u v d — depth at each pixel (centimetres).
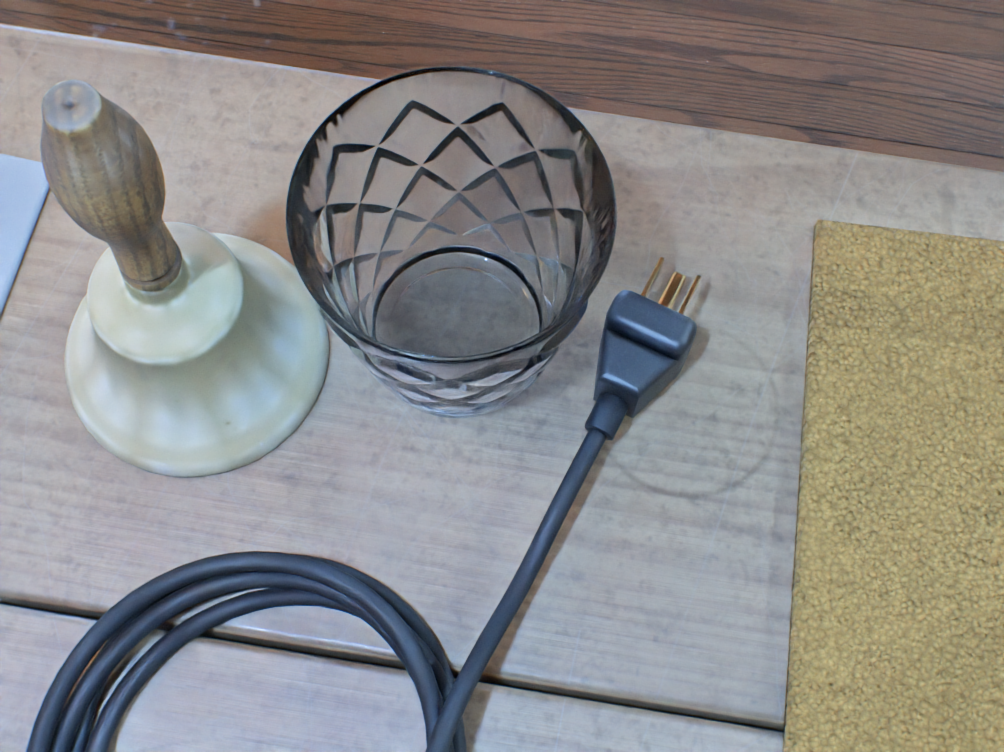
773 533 44.6
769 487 45.1
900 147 148.4
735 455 45.4
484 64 150.9
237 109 49.3
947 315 46.7
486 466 45.2
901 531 44.2
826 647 42.9
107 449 45.0
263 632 43.4
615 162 48.9
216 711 42.5
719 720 44.3
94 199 33.1
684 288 47.4
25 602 44.2
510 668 43.1
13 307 46.7
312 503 44.7
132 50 50.0
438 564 44.1
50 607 44.4
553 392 46.1
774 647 43.4
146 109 49.3
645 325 43.6
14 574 43.8
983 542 44.2
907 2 154.4
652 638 43.5
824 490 44.5
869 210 48.4
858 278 46.9
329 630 43.4
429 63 150.9
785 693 43.0
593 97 149.9
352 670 43.0
